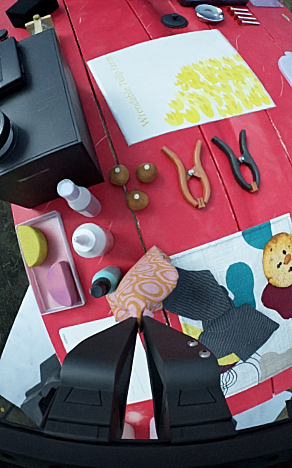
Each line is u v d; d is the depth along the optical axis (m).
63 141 0.195
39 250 0.302
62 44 0.366
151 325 0.103
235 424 0.453
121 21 0.368
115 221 0.335
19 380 0.485
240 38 0.360
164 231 0.332
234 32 0.361
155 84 0.351
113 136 0.345
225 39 0.359
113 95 0.351
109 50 0.361
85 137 0.238
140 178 0.315
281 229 0.327
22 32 0.375
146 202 0.311
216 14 0.364
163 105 0.347
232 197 0.334
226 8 0.359
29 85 0.202
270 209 0.331
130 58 0.357
